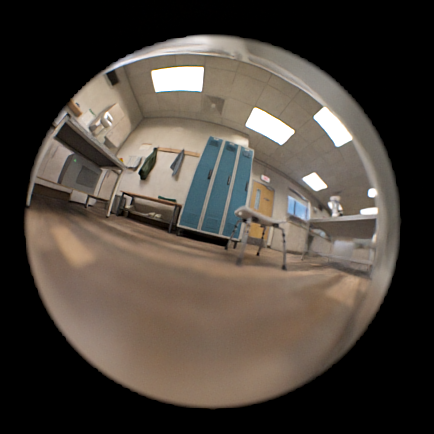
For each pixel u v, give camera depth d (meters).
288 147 1.789
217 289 0.289
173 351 0.061
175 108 1.357
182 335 0.099
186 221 1.176
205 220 1.217
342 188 1.678
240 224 1.286
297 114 0.803
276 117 1.140
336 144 0.732
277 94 0.602
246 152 1.370
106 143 0.930
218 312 0.182
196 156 1.684
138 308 0.120
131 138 1.464
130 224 0.927
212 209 1.237
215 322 0.148
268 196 2.729
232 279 0.386
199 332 0.114
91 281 0.098
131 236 0.554
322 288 0.269
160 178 1.575
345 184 1.428
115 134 0.918
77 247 0.142
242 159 1.347
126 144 1.443
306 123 0.868
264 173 2.772
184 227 1.174
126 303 0.115
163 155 1.595
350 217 0.518
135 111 1.077
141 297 0.154
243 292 0.291
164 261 0.394
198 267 0.440
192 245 0.885
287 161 2.295
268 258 1.034
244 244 0.649
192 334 0.106
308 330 0.077
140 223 1.250
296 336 0.076
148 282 0.219
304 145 1.439
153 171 1.556
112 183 1.313
